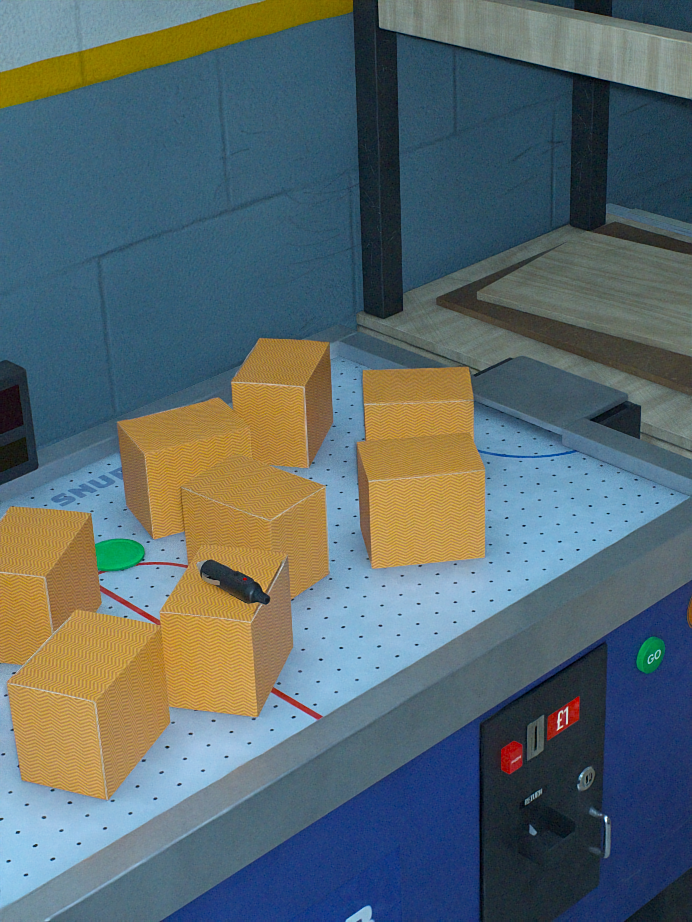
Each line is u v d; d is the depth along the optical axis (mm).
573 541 1933
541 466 2084
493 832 1843
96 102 2268
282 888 1631
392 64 2510
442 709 1697
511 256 2869
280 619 1716
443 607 1828
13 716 1570
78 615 1643
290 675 1732
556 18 2236
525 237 2954
